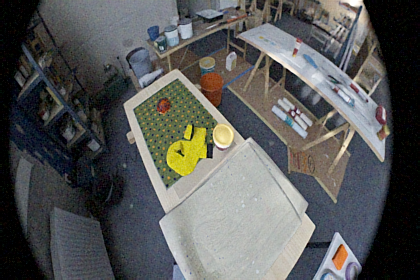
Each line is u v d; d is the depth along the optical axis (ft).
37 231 1.673
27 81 2.495
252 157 2.448
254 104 6.392
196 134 2.746
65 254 1.959
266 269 1.560
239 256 1.709
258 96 6.637
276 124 5.726
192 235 1.919
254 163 2.390
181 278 2.827
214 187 2.264
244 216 1.985
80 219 3.070
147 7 6.887
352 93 3.089
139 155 5.579
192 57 8.919
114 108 7.247
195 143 2.659
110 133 6.345
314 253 3.134
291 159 4.845
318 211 3.751
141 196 4.719
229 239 1.846
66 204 3.071
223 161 2.497
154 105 3.369
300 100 6.330
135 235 4.043
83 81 5.933
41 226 1.848
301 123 5.421
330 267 1.355
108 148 5.900
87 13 4.956
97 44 6.224
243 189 2.196
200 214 2.072
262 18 10.794
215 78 6.395
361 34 9.467
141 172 5.192
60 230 2.169
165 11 7.772
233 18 5.450
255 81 7.222
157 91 3.627
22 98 2.148
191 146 2.648
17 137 1.907
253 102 6.460
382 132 2.034
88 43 5.798
